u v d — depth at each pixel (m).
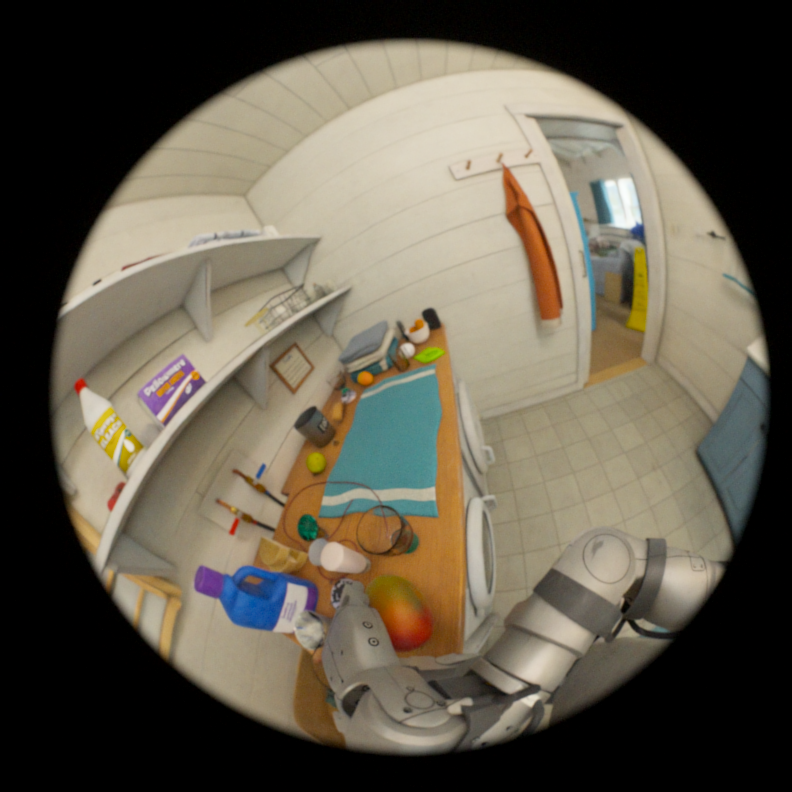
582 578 0.069
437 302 1.099
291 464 0.762
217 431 0.504
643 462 0.700
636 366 1.118
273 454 0.697
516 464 1.222
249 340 0.704
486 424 1.597
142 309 0.216
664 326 0.785
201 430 0.449
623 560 0.062
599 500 0.757
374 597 0.216
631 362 1.174
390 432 0.639
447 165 0.585
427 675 0.059
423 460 0.500
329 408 0.995
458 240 0.858
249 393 0.659
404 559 0.329
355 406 0.880
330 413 0.946
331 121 0.378
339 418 0.814
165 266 0.201
